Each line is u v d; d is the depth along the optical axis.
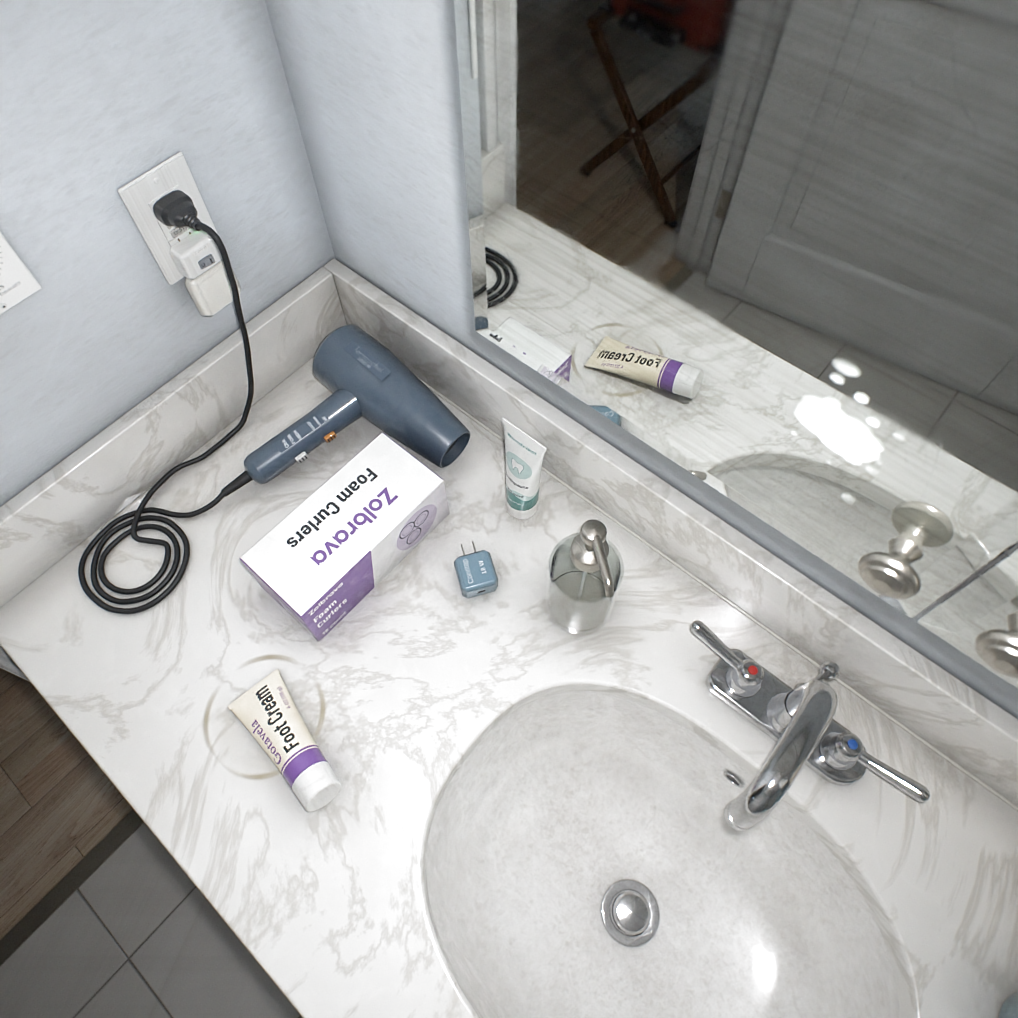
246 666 0.750
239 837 0.670
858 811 0.669
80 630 0.773
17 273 0.615
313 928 0.633
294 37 0.658
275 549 0.733
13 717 1.585
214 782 0.695
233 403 0.886
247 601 0.786
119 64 0.588
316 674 0.744
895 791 0.677
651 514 0.760
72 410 0.740
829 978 0.703
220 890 0.649
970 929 0.622
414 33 0.553
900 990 0.621
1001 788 0.664
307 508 0.755
